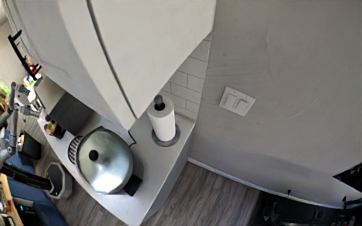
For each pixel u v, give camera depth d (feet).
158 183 1.838
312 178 1.873
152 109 1.556
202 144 3.131
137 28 0.300
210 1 0.649
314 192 2.342
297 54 0.712
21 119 5.848
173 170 2.299
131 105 0.448
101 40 0.229
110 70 0.298
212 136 2.578
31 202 1.975
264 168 2.641
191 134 2.560
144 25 0.317
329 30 0.330
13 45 0.237
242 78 1.253
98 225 3.407
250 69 1.119
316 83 0.749
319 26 0.384
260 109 1.442
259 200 3.964
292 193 3.221
